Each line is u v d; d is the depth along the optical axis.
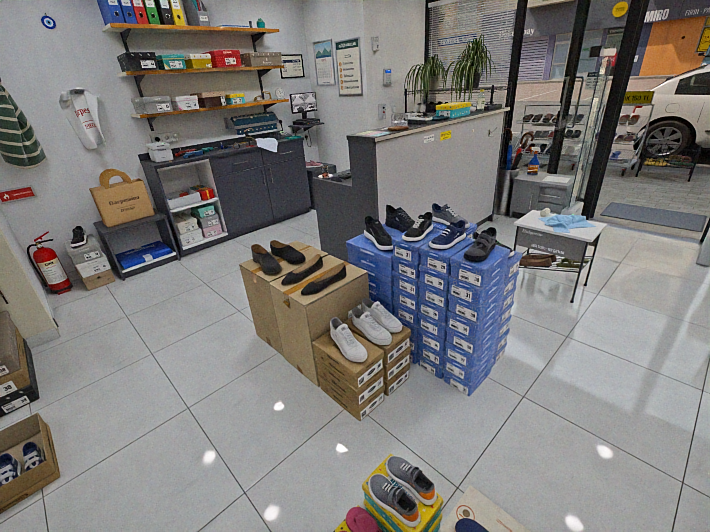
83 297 2.891
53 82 2.726
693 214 3.529
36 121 2.723
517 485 1.367
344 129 4.151
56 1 2.613
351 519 1.207
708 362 1.846
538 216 2.521
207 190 3.447
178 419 1.750
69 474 1.532
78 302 2.824
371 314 1.821
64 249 3.075
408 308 1.832
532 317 2.270
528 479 1.384
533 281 2.647
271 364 2.050
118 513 1.375
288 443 1.593
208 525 1.315
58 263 2.923
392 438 1.580
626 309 2.278
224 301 2.690
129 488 1.459
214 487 1.439
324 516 1.316
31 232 2.890
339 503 1.353
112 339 2.363
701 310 2.219
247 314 2.516
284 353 2.048
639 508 1.270
